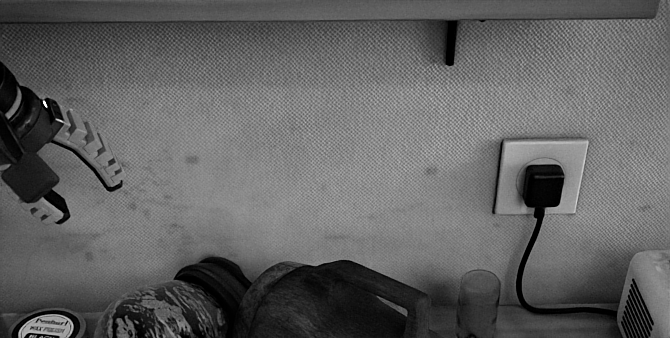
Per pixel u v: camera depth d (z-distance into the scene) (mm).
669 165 889
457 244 943
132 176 876
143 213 904
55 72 803
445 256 953
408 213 916
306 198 899
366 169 880
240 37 788
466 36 795
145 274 954
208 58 800
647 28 796
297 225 920
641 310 843
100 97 820
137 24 777
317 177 884
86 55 794
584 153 867
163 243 929
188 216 908
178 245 931
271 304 782
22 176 538
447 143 864
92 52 792
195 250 936
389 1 603
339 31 788
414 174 886
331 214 913
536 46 803
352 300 776
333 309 765
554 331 937
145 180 879
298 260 949
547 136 863
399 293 726
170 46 791
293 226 921
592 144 871
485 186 898
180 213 906
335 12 607
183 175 877
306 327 760
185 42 789
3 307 977
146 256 939
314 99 829
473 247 947
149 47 791
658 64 819
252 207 904
